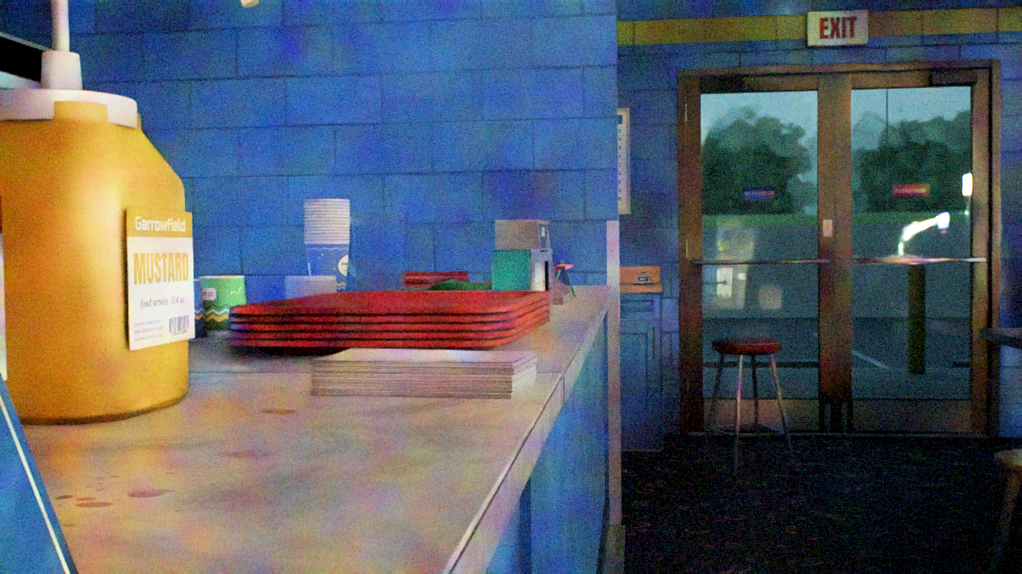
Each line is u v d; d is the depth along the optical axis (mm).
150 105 4256
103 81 4276
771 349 4904
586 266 4069
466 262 4124
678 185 5983
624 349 5507
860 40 5790
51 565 258
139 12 4248
